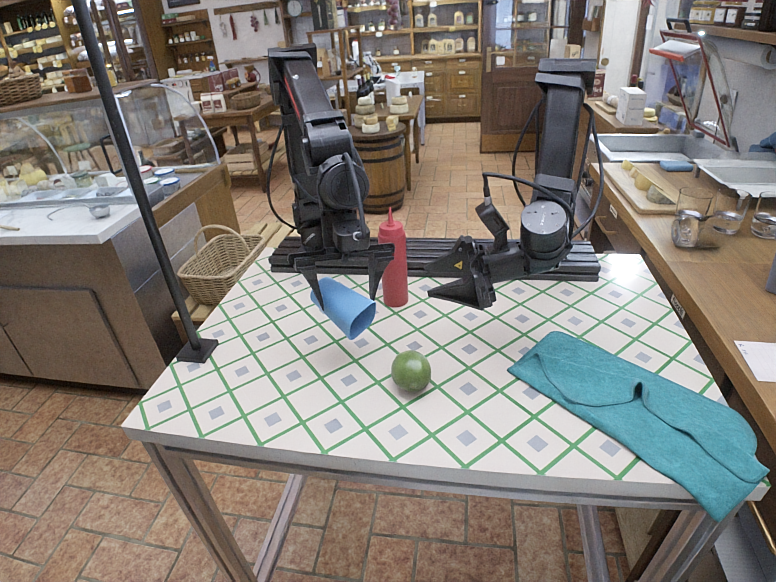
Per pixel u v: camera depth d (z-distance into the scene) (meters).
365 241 0.614
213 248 1.936
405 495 1.538
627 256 1.018
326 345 0.829
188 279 1.670
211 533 0.867
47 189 2.160
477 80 5.838
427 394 0.706
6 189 2.168
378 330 0.856
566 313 0.854
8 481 1.657
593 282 0.937
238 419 0.689
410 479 0.646
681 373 0.693
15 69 1.573
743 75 1.678
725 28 1.373
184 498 0.818
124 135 0.616
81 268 1.609
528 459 0.589
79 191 1.951
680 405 0.636
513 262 0.668
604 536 1.343
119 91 1.510
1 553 1.396
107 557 1.389
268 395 0.730
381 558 1.354
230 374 0.780
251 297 0.991
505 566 1.300
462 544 1.373
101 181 1.970
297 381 0.753
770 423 0.617
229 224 2.333
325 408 0.697
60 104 1.483
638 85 2.493
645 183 1.318
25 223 1.612
